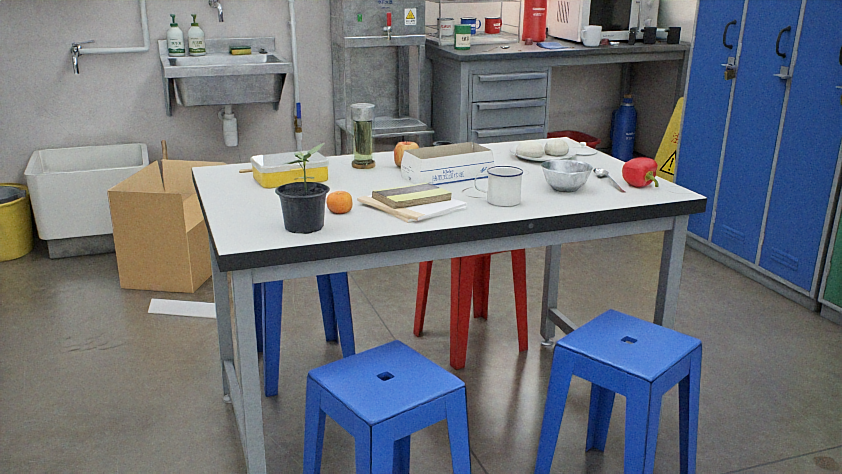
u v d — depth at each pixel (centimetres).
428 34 410.7
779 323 295.0
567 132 457.9
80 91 373.5
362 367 173.1
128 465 212.6
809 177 296.4
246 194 196.1
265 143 411.6
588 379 181.7
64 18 361.1
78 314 298.5
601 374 178.7
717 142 341.0
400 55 413.5
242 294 165.5
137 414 235.4
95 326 289.2
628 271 340.9
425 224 175.8
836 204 288.6
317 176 205.4
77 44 358.3
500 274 336.9
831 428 231.4
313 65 406.4
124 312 300.2
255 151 411.3
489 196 189.4
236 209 185.0
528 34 416.9
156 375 256.6
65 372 258.4
